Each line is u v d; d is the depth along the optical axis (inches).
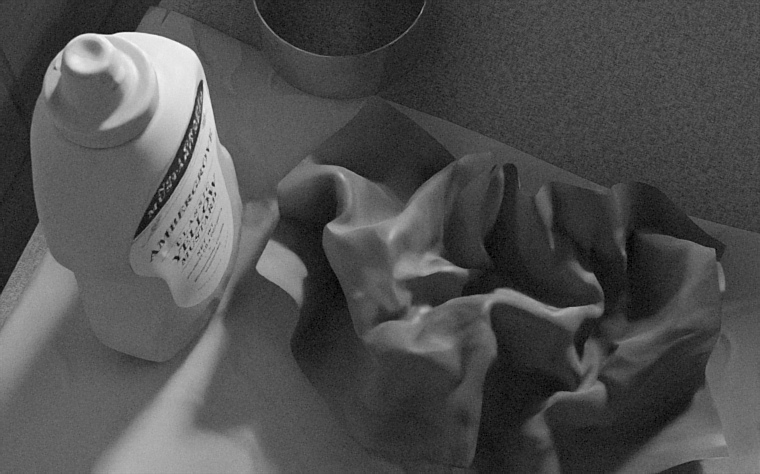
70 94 22.26
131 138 22.80
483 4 30.69
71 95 22.26
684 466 27.35
